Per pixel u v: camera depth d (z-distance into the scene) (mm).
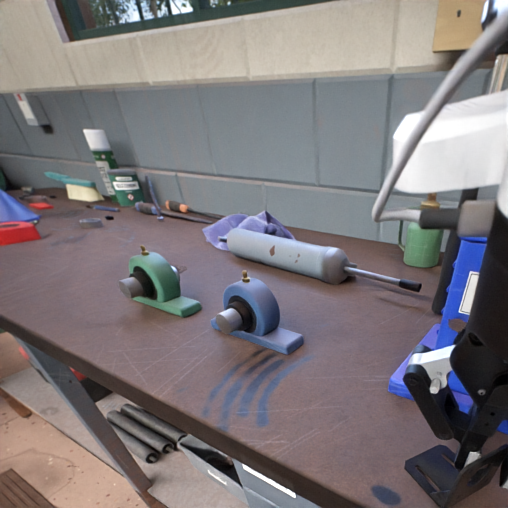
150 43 843
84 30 974
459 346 145
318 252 551
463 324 260
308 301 515
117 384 360
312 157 802
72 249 704
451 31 538
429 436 287
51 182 1450
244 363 372
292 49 692
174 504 1005
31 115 1188
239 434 284
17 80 1180
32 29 1012
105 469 1361
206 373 355
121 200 1085
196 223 935
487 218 105
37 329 422
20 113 1281
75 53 982
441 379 169
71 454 1419
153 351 387
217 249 732
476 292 124
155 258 443
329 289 558
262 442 277
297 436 284
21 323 434
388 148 708
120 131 1069
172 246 742
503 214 95
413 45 592
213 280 578
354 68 656
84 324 436
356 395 331
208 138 922
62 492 1270
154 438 1151
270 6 705
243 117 831
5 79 1210
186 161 1004
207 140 925
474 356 142
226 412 306
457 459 216
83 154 1231
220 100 836
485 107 108
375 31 608
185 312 456
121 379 345
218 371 358
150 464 1123
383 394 333
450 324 266
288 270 613
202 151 953
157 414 350
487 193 664
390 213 118
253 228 718
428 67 600
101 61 951
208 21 747
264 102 784
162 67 865
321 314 479
